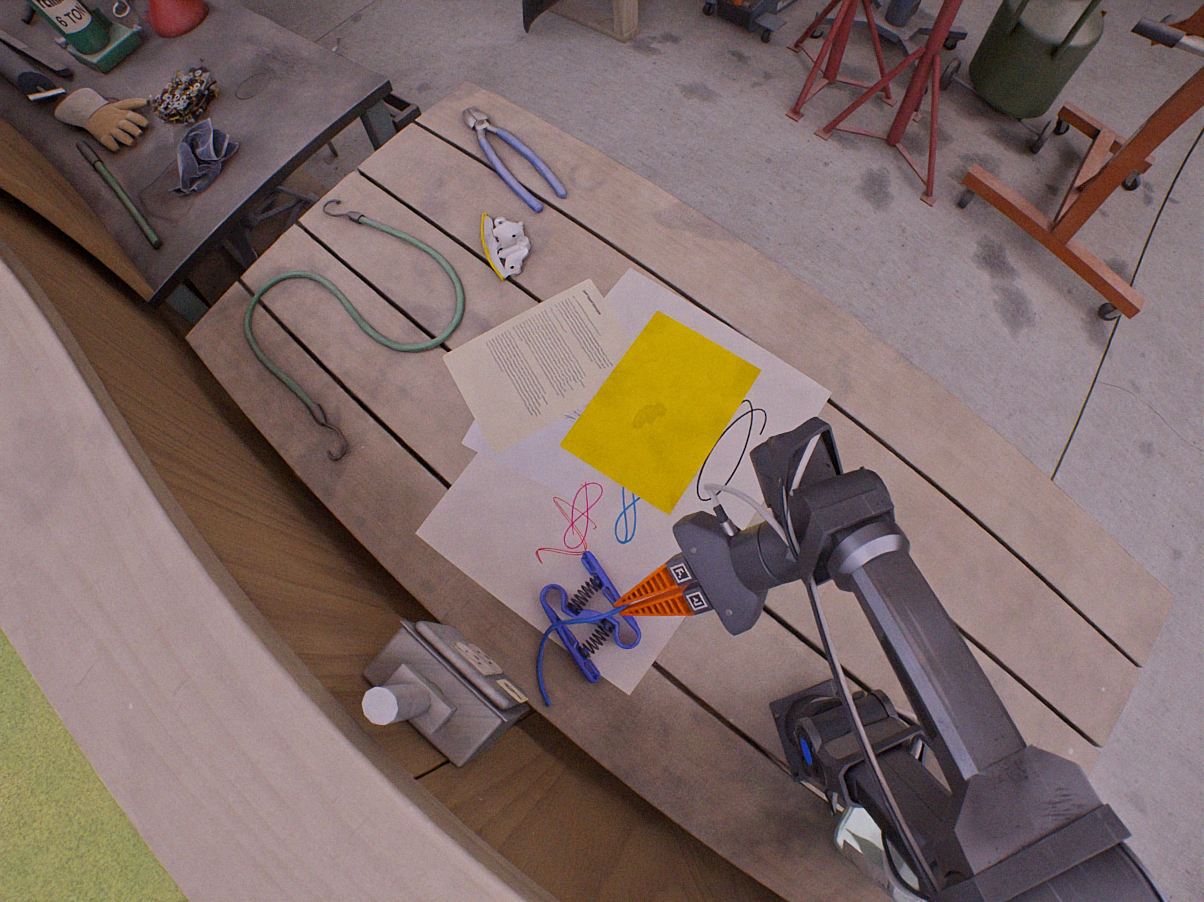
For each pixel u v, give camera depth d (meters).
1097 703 0.630
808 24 2.183
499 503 0.728
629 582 0.698
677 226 0.838
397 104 1.125
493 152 0.871
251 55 1.015
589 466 0.738
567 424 0.754
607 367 0.774
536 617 0.688
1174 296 1.788
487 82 2.081
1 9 1.098
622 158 1.943
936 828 0.349
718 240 0.830
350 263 0.835
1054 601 0.673
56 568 0.347
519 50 2.136
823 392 0.761
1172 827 1.286
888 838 0.393
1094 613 0.665
